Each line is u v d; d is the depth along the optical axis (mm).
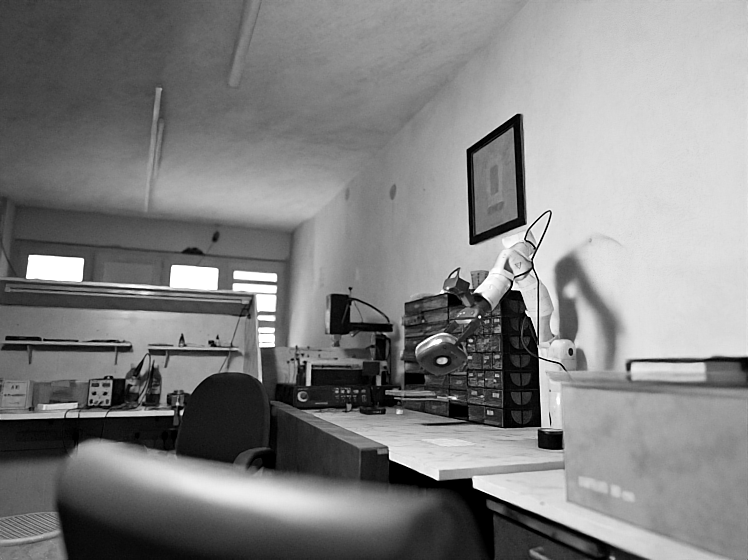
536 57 2307
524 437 1794
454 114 2975
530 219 2268
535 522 1073
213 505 447
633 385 952
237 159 4261
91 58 2862
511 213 2378
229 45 2733
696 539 761
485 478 1229
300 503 416
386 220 3833
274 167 4427
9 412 2493
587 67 2007
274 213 5784
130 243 5936
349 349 3733
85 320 3101
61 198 5325
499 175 2483
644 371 1022
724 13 1505
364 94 3216
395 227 3666
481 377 2266
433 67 2917
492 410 2187
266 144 3964
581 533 983
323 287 5312
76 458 605
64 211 5732
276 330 6431
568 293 2019
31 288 2761
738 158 1438
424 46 2726
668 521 806
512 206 2374
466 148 2822
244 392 2262
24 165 4437
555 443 1527
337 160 4262
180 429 2248
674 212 1612
